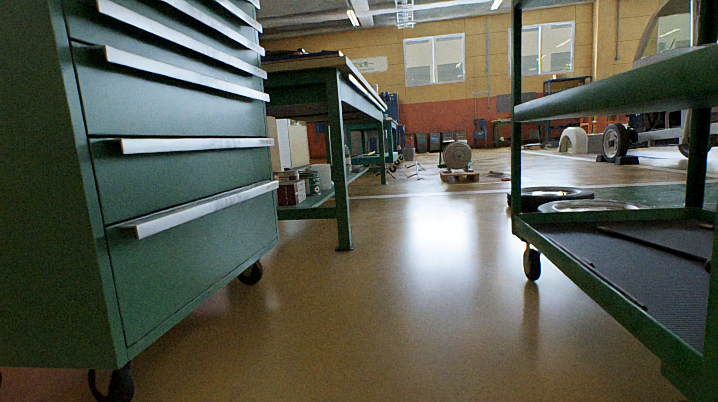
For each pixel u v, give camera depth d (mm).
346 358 803
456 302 1035
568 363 734
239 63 982
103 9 549
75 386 772
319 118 2724
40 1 501
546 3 1032
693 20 3131
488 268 1276
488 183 3384
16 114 536
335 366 778
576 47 10424
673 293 627
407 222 2058
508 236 1646
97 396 688
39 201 556
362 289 1171
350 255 1531
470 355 783
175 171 751
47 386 779
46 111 528
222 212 927
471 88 11002
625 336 813
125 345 608
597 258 815
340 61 1446
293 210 1627
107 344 583
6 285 592
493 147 11103
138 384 764
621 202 1753
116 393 666
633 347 771
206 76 819
